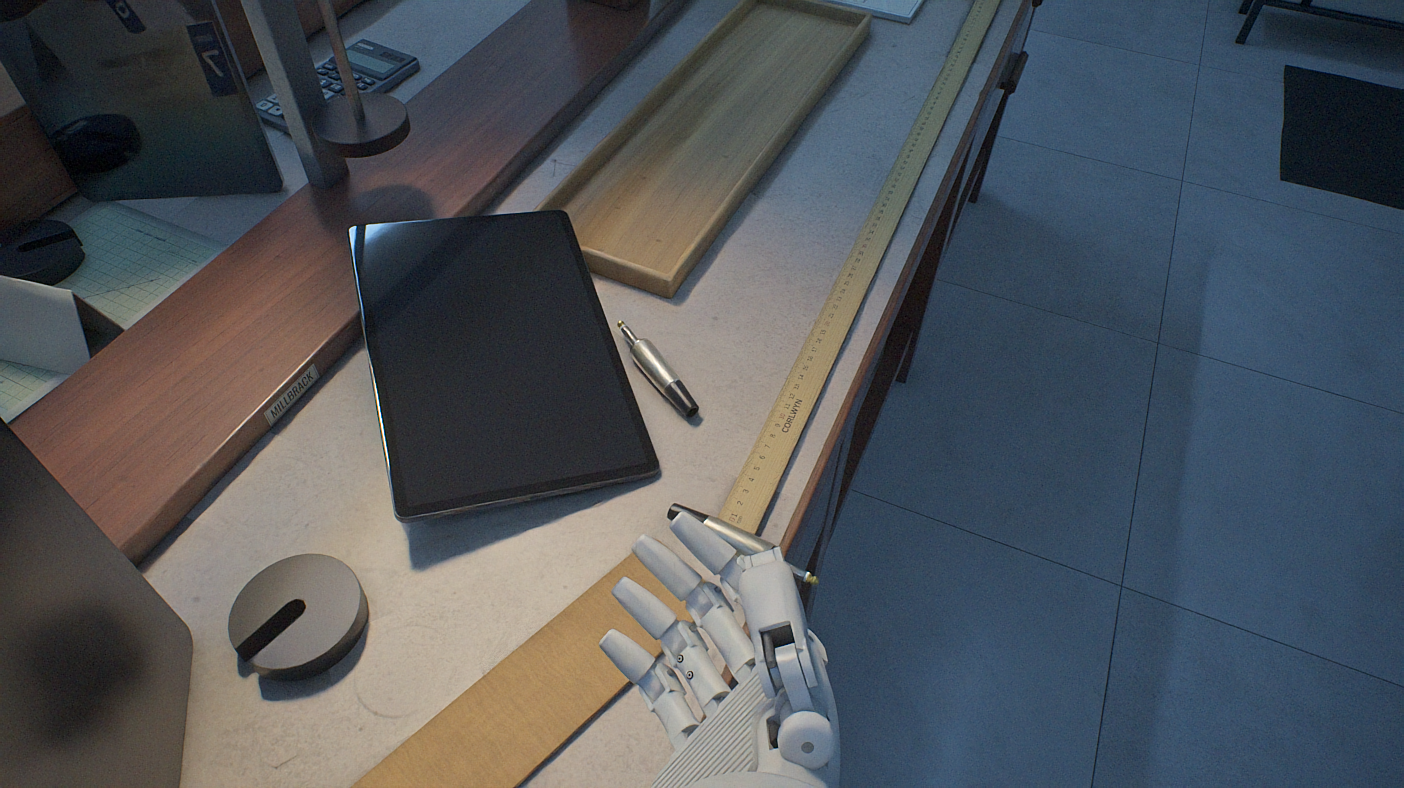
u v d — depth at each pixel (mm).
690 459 606
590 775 470
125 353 631
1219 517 1541
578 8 974
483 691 494
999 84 1500
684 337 681
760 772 254
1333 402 1718
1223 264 1977
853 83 925
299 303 667
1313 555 1495
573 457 585
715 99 889
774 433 614
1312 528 1530
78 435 583
